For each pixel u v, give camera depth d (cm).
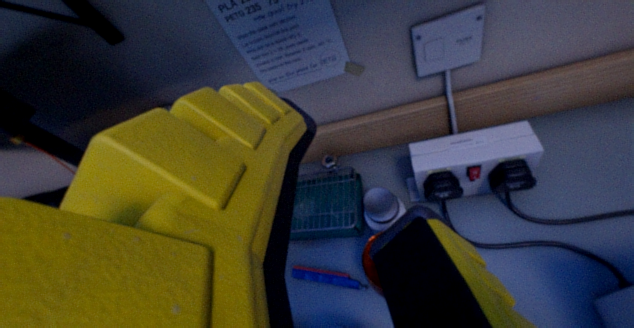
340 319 42.9
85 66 44.9
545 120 46.4
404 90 46.3
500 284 6.3
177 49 41.5
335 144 56.1
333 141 55.3
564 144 43.3
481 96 44.0
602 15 34.9
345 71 43.4
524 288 36.2
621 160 39.3
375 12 35.7
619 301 27.7
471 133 38.8
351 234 49.2
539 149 34.1
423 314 5.7
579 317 32.8
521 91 42.8
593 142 41.9
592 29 36.4
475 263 6.3
